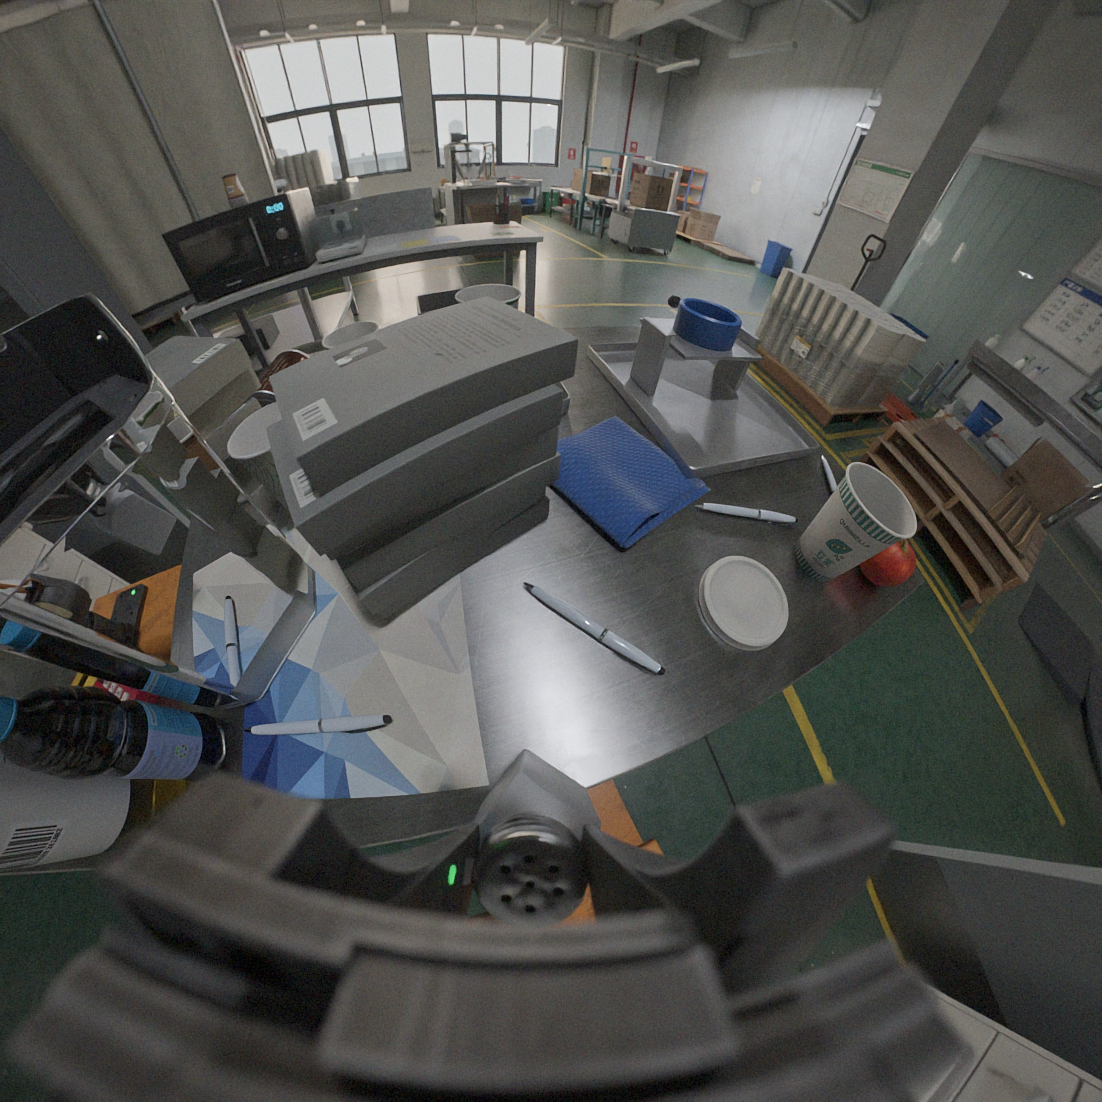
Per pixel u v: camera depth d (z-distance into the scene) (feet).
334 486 0.530
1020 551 3.117
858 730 3.043
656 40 11.234
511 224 4.226
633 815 2.677
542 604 0.967
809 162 10.094
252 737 0.686
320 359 0.608
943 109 3.038
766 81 9.145
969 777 2.554
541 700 0.828
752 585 1.002
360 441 0.508
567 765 0.746
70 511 0.255
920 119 3.519
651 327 1.323
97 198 1.753
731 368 1.602
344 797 0.651
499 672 0.859
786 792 2.737
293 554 0.826
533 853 0.301
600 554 1.064
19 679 0.574
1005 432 7.628
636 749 0.771
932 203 4.960
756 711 3.216
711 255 15.748
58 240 1.627
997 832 2.109
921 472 4.671
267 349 5.499
